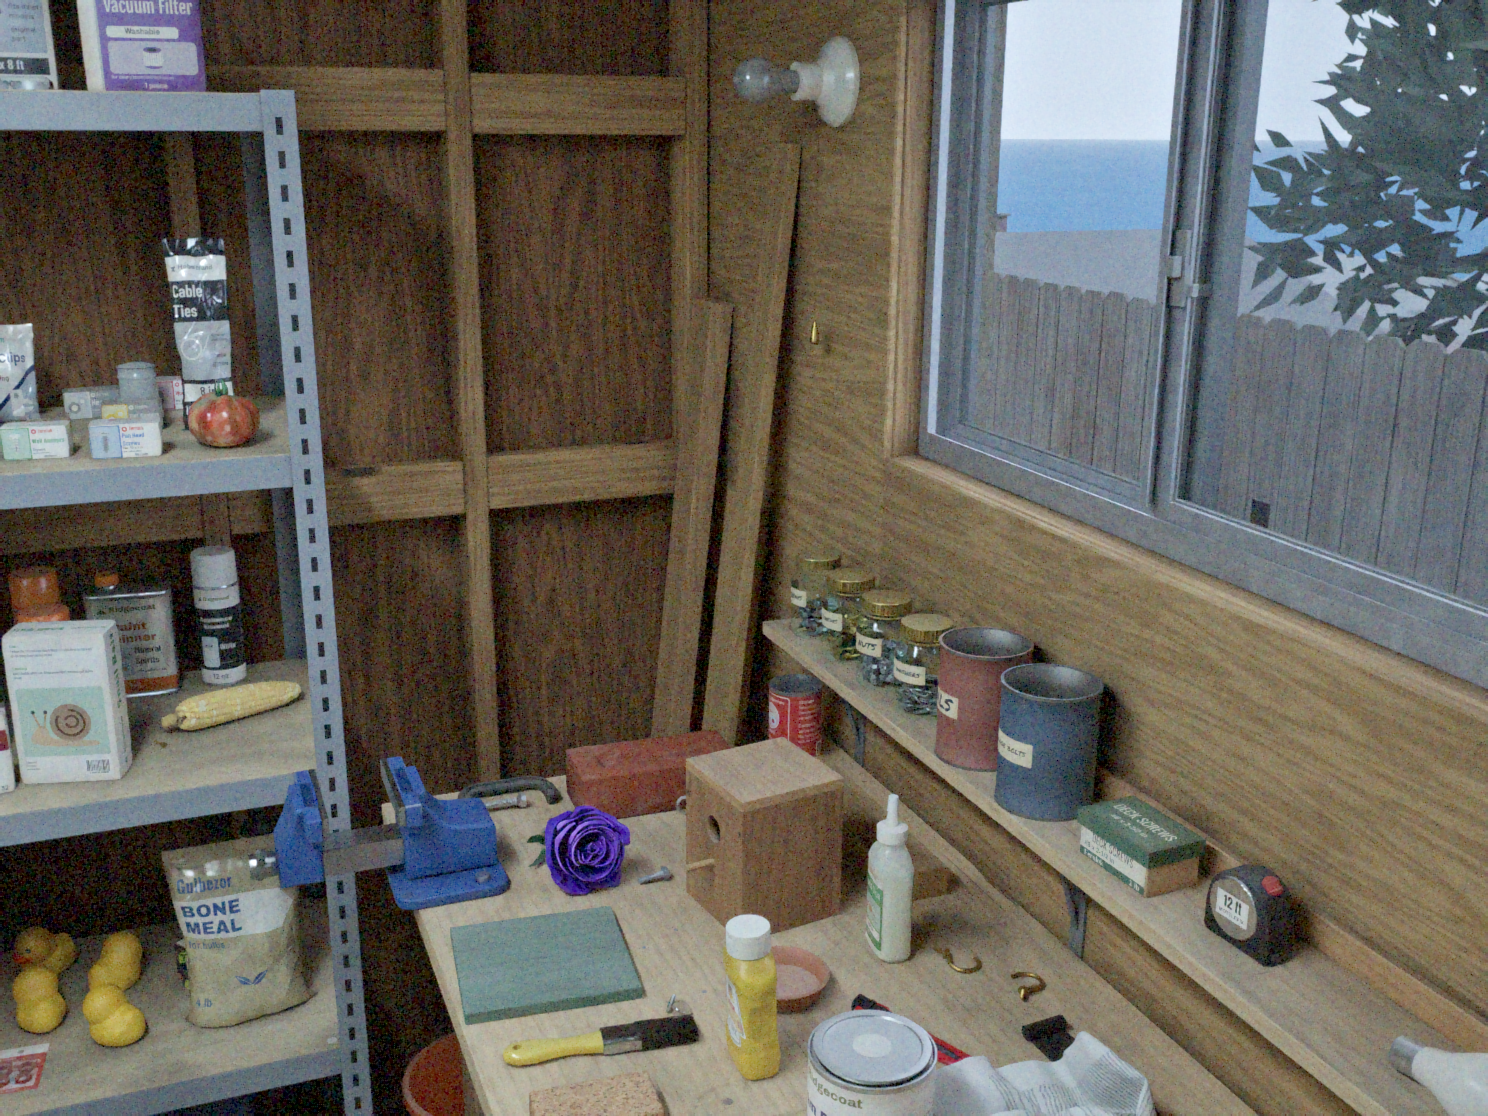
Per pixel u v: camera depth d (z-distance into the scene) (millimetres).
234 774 1883
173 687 2155
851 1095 1157
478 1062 1379
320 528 1817
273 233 1705
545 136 2343
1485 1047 1056
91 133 2102
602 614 2602
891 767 1954
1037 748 1415
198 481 1750
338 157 2235
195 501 2205
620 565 2590
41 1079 1948
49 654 1807
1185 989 1401
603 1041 1386
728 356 2367
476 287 2276
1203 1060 1386
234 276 2224
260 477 1776
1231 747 1303
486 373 2409
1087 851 1356
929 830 1845
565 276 2415
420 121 2181
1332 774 1189
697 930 1610
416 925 2628
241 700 2042
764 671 2356
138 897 2425
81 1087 1932
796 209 2062
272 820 2476
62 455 1750
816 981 1507
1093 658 1489
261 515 2247
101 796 1819
